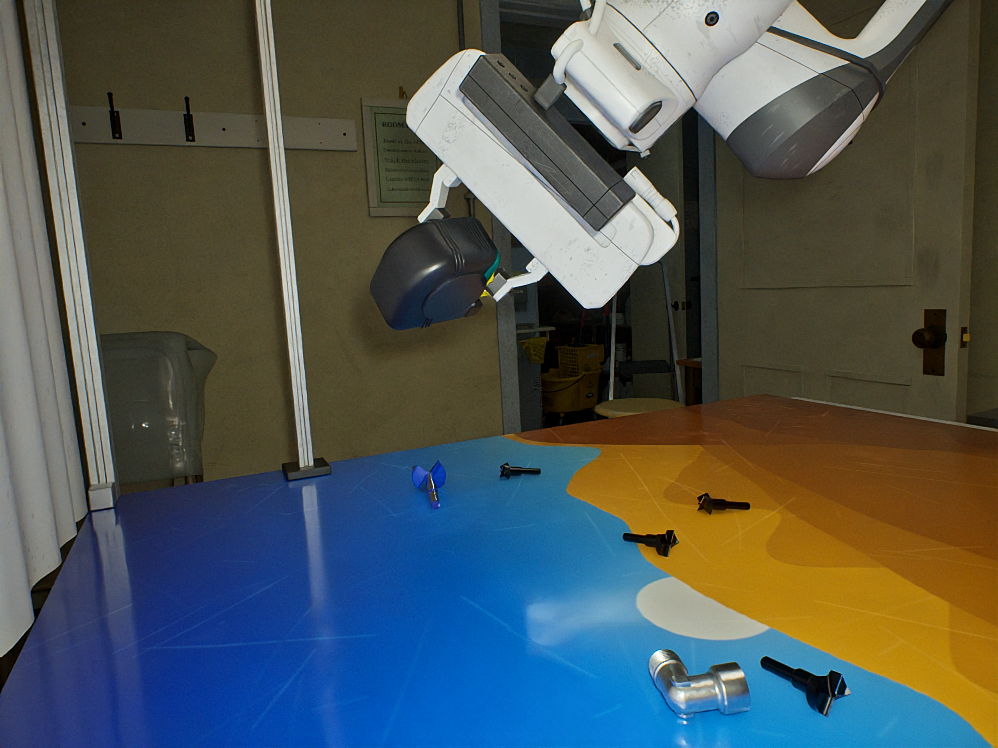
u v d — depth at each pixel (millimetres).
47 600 583
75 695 438
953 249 1744
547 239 474
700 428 1089
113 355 1758
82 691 442
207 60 1784
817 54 452
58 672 467
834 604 501
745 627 475
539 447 1023
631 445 1004
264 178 1871
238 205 1850
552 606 522
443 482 844
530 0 2139
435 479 840
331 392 2005
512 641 474
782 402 1261
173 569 636
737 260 2463
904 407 1908
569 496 784
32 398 636
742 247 2425
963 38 1670
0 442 517
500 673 436
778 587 532
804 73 451
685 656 444
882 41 459
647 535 620
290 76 1874
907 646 441
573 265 474
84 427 844
